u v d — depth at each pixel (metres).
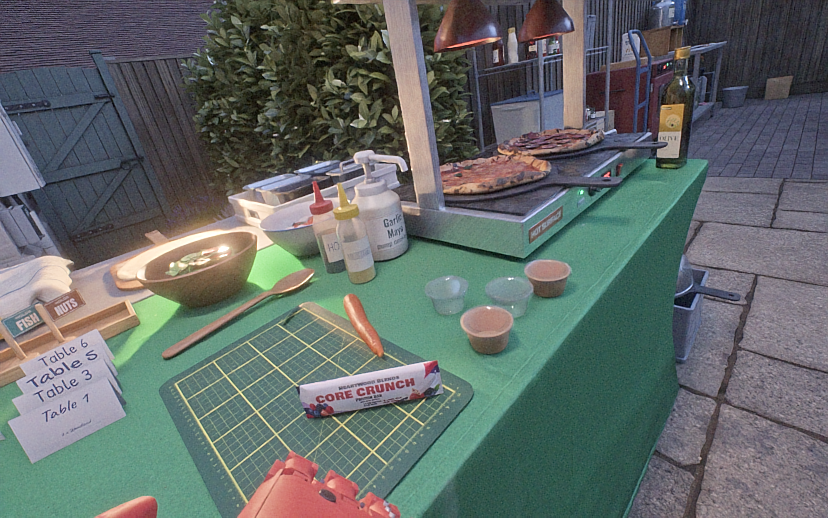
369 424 0.366
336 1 0.690
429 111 0.647
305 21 1.933
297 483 0.104
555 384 0.440
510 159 0.888
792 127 3.754
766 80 5.407
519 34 0.923
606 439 0.691
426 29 1.697
